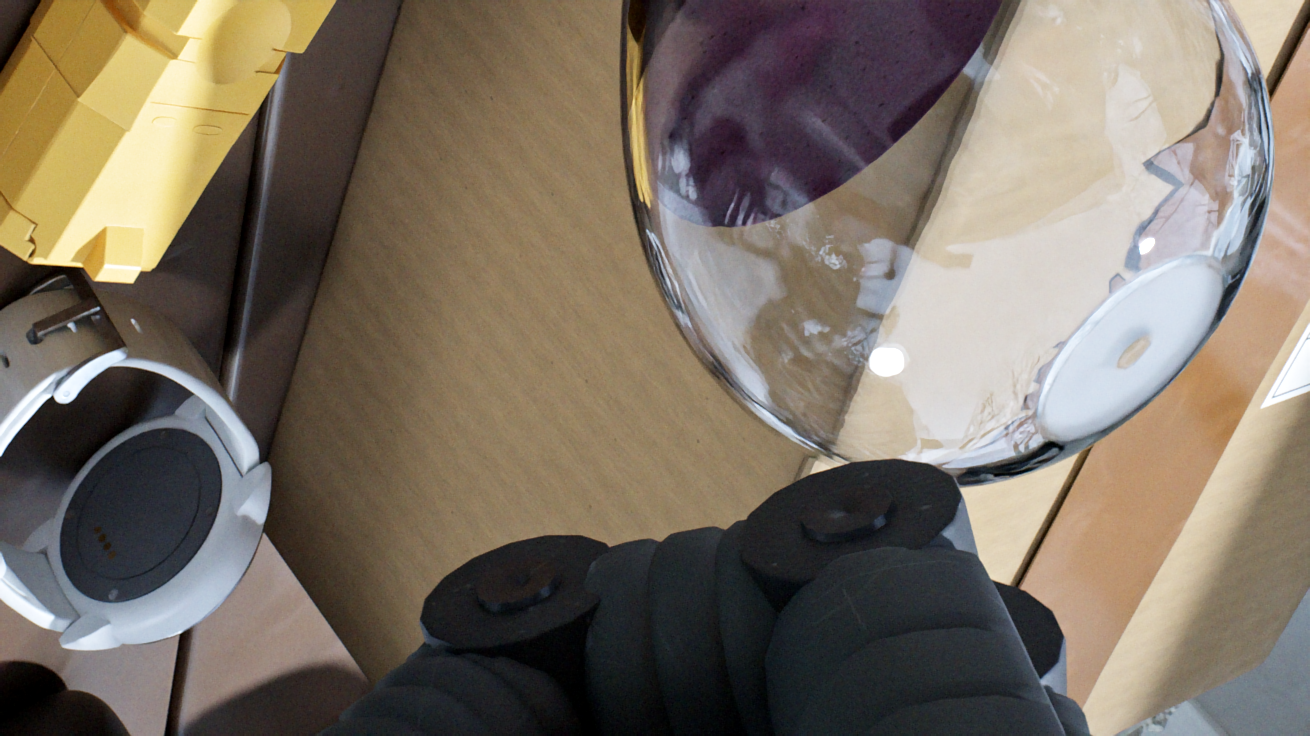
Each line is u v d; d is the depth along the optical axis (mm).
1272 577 649
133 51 475
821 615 165
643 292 508
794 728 162
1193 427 563
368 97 566
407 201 561
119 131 481
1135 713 651
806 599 168
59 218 486
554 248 526
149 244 502
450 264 552
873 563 168
